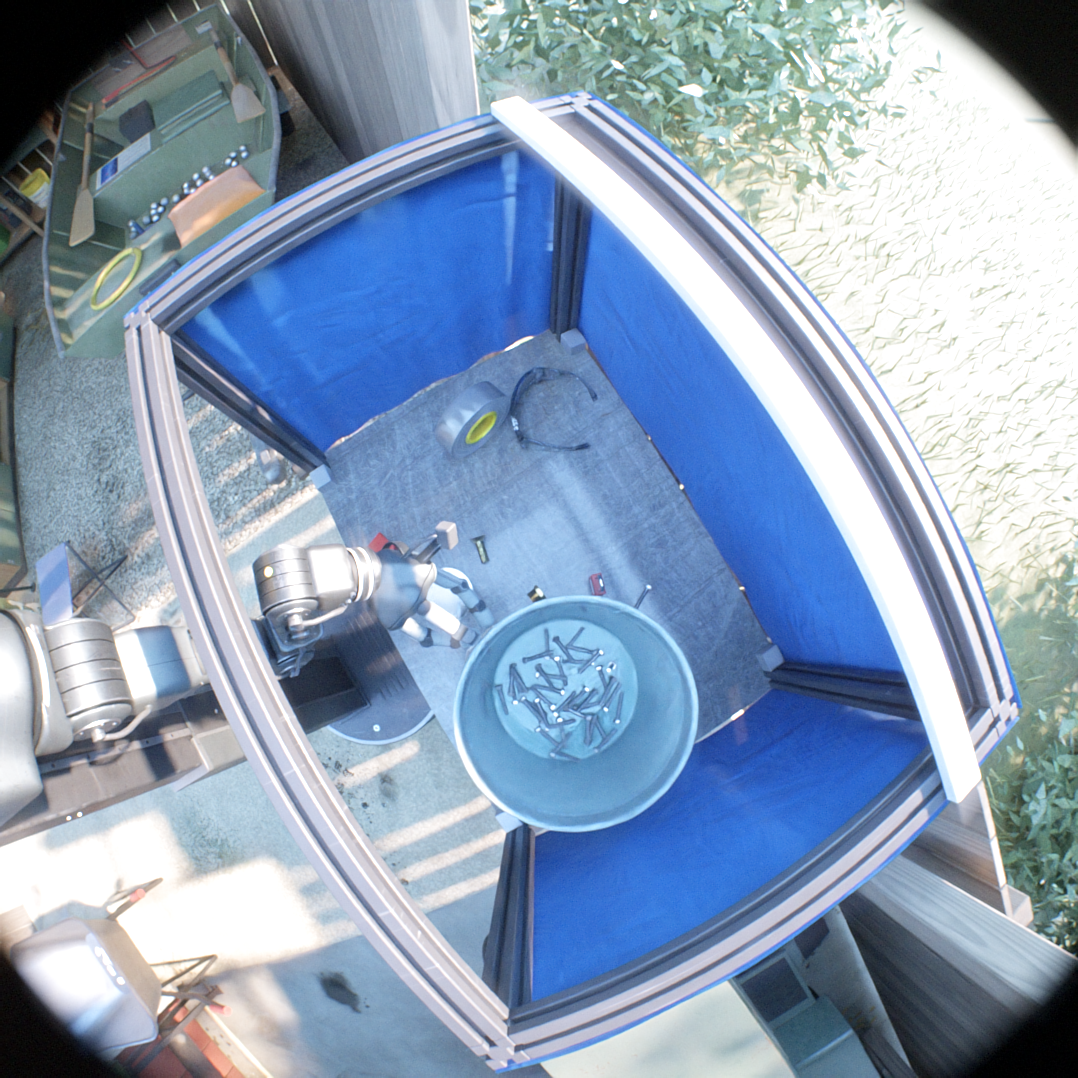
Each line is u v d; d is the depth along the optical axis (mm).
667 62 1423
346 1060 1368
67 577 1287
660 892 464
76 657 296
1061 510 1778
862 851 296
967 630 322
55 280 1018
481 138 392
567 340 919
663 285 576
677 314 591
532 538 901
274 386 657
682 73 1584
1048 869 1085
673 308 590
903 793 314
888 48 1163
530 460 921
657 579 893
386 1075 1361
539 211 607
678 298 565
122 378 1822
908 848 788
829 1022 1067
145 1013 980
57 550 1292
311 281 518
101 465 1755
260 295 481
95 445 1770
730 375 571
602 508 910
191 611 318
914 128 2232
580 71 1749
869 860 295
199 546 327
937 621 358
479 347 907
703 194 377
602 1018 281
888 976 1179
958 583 336
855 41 1367
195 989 1346
